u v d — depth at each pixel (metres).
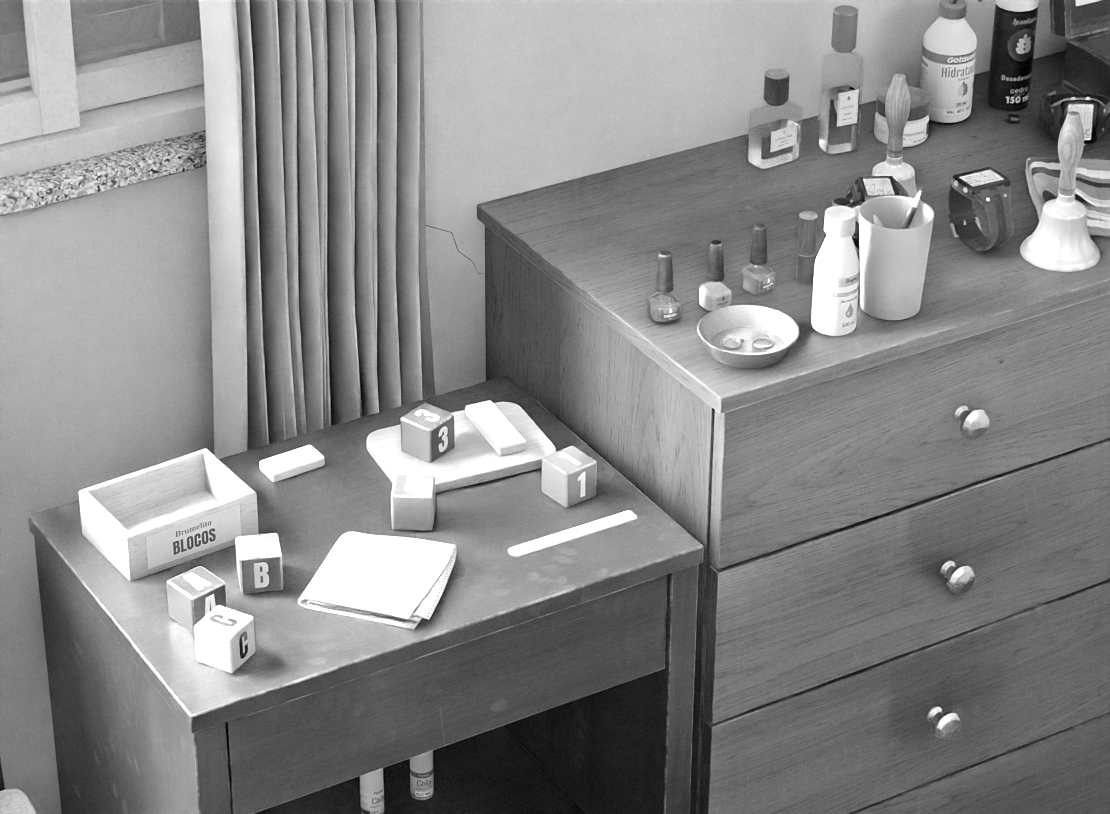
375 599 2.709
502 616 2.713
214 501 2.862
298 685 2.622
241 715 2.603
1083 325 3.025
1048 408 3.055
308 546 2.806
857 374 2.886
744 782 3.069
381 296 3.043
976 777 3.267
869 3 3.306
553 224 3.102
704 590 2.939
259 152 2.883
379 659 2.658
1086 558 3.196
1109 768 3.387
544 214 3.122
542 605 2.734
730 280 2.995
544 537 2.817
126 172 2.875
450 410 3.026
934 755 3.211
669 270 2.892
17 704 3.125
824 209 3.134
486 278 3.191
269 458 2.921
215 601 2.682
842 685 3.081
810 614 3.006
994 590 3.140
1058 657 3.247
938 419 2.975
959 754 3.233
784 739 3.071
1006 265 3.025
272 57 2.815
